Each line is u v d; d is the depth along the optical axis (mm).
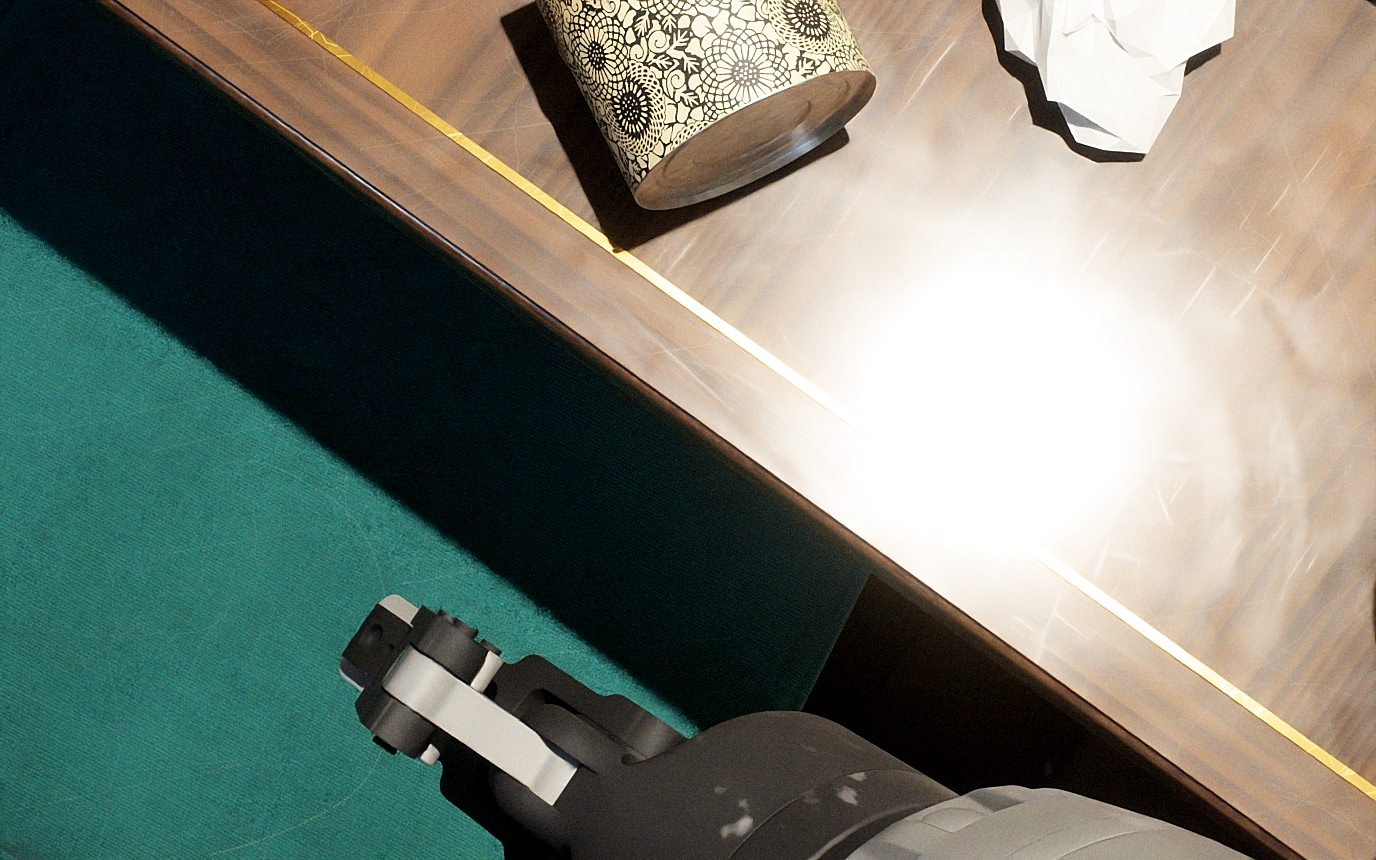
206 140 977
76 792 934
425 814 928
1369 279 686
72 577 945
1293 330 683
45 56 989
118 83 983
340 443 953
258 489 950
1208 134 694
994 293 686
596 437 953
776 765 402
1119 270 687
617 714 448
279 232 968
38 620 943
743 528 949
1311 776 661
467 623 940
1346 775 661
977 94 696
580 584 943
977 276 687
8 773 936
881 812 386
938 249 688
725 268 688
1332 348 682
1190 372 681
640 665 939
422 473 950
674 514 949
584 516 948
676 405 681
